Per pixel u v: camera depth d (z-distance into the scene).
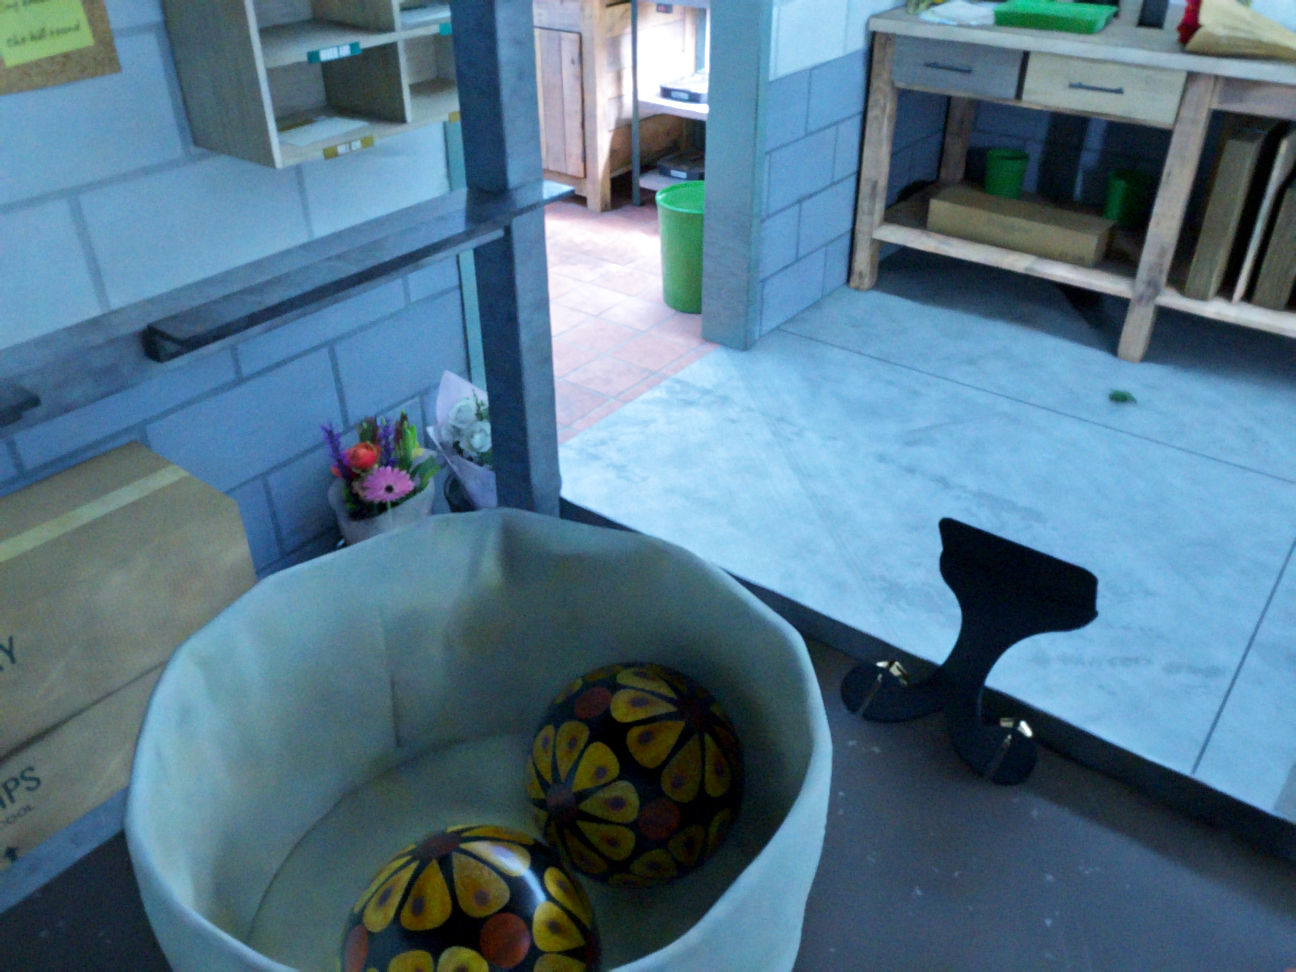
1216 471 2.788
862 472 2.795
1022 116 3.926
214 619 0.443
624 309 3.671
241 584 1.677
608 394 3.160
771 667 0.457
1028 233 3.448
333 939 0.474
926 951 0.470
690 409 3.081
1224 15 2.734
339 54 1.630
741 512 2.645
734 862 0.507
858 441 2.926
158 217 1.720
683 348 3.416
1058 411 3.059
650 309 3.670
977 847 0.516
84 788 1.569
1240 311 3.092
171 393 1.843
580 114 4.294
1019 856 0.511
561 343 3.452
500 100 0.578
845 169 3.550
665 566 0.499
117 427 1.784
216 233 1.811
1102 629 2.272
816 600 2.359
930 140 4.017
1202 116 2.897
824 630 0.634
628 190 4.743
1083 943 0.472
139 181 1.676
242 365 1.939
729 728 0.477
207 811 0.453
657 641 0.536
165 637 1.599
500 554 0.533
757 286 3.320
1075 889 0.496
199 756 0.441
